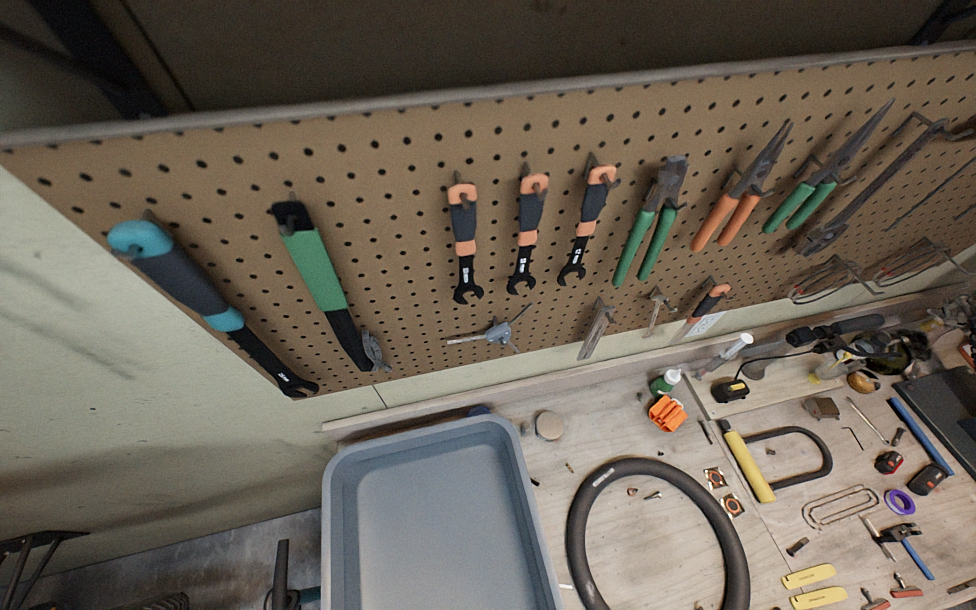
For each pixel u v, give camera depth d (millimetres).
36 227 307
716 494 828
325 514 658
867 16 327
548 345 686
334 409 758
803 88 344
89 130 249
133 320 420
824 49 344
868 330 1068
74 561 1319
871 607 714
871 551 775
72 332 413
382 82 279
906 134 433
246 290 389
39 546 1044
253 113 266
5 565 1146
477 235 402
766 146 355
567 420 912
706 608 716
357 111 270
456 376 766
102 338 432
